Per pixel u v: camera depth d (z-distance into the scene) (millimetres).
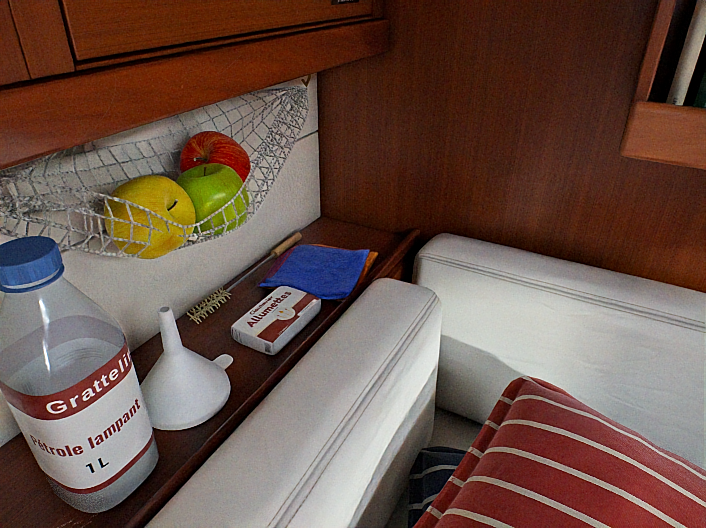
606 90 625
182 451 481
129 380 404
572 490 470
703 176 616
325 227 893
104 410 385
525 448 527
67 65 335
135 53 387
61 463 385
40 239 352
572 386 705
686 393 637
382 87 768
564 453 509
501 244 793
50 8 316
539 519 449
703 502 463
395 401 561
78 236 503
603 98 631
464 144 747
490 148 731
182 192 462
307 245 812
